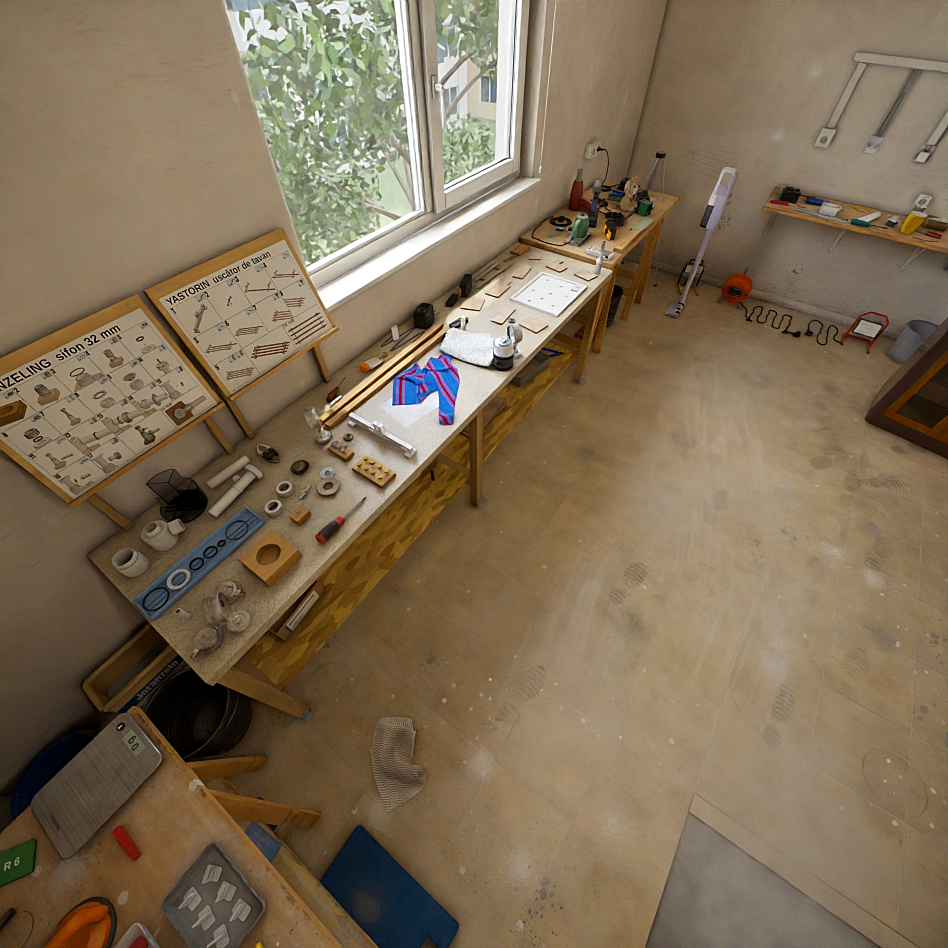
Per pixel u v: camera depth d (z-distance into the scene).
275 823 1.263
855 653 1.804
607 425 2.653
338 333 1.702
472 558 2.096
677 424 2.656
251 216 1.222
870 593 1.969
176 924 0.749
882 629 1.865
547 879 1.374
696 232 3.503
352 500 1.372
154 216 1.031
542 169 2.398
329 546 1.269
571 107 2.352
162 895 0.786
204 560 1.231
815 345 3.164
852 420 2.674
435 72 1.584
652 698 1.707
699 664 1.785
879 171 2.674
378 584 2.015
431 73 1.572
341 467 1.456
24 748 1.366
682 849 1.425
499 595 1.979
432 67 1.563
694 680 1.746
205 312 1.180
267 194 1.230
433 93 1.613
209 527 1.311
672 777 1.544
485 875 1.382
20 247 0.863
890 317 3.129
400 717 1.666
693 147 3.145
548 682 1.747
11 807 1.283
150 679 1.477
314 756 1.590
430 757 1.588
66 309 0.972
